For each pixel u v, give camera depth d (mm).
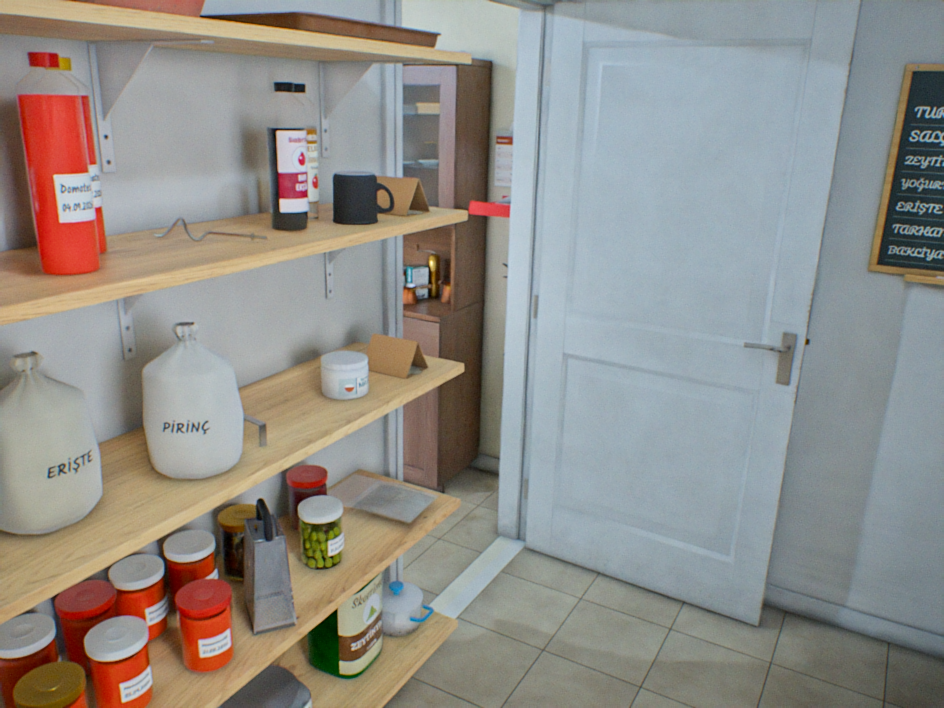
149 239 1273
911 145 2284
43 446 1027
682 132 2456
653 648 2624
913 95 2250
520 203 2849
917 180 2298
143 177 1339
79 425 1069
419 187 1623
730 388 2580
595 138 2610
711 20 2327
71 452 1058
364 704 1736
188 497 1177
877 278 2426
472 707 2348
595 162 2629
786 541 2783
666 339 2649
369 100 1836
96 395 1333
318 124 1698
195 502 1163
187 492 1191
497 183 3420
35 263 1074
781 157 2330
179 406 1179
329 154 1740
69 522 1084
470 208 3116
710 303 2544
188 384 1175
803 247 2350
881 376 2491
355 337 1949
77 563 1005
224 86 1457
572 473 2984
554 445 2990
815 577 2764
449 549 3172
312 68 1652
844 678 2509
